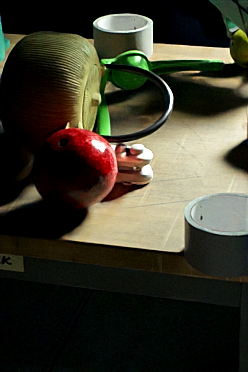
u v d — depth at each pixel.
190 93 1.483
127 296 2.563
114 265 1.122
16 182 1.248
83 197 1.139
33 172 1.161
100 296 2.566
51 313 2.506
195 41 2.378
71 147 1.139
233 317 2.474
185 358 2.336
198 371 2.294
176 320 2.468
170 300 2.544
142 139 1.349
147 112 1.426
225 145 1.327
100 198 1.157
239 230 1.118
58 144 1.151
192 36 2.380
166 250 1.100
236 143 1.331
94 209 1.184
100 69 1.313
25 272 1.189
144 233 1.133
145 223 1.152
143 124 1.391
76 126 1.237
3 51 1.625
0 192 1.226
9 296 2.575
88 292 2.583
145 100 1.464
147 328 2.442
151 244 1.112
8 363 2.335
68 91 1.217
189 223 1.052
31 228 1.148
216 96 1.471
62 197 1.139
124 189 1.226
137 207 1.186
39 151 1.164
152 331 2.431
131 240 1.120
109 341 2.399
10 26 3.470
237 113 1.416
